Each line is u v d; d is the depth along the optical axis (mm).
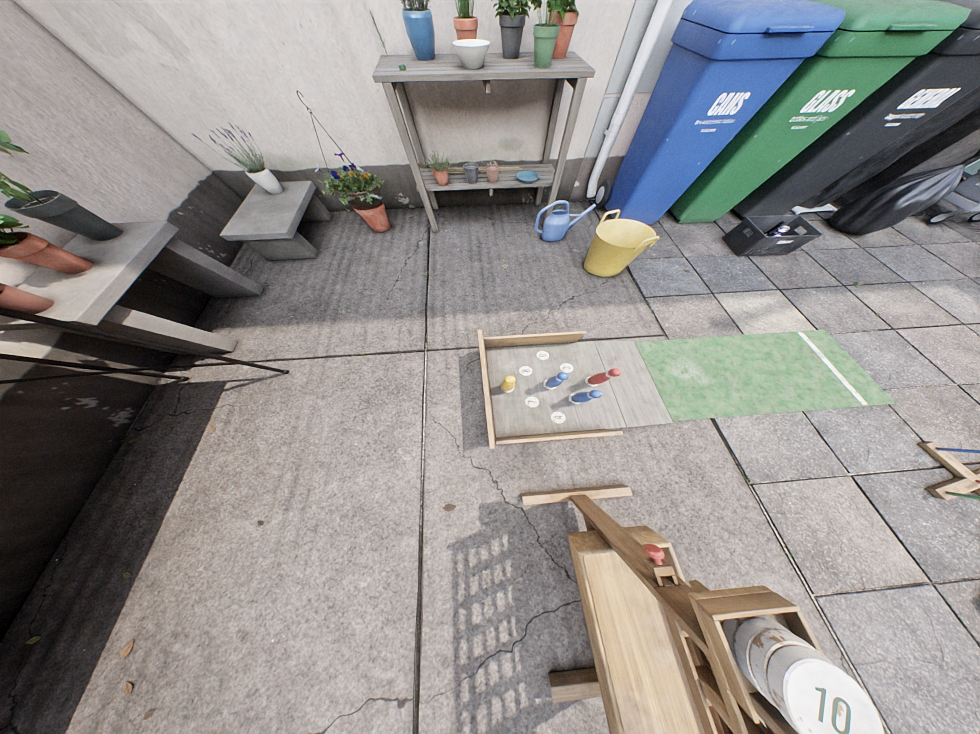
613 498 840
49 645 668
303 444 929
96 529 796
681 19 902
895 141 1276
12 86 801
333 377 1066
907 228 1601
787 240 1337
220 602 709
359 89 1102
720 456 907
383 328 1196
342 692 626
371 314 1240
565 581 734
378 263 1430
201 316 1233
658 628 503
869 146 1184
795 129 1079
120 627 684
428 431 951
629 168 1348
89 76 972
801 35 788
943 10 764
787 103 982
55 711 611
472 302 1281
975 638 675
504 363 1051
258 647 665
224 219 1430
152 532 791
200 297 1259
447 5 897
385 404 1006
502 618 693
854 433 949
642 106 1243
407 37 964
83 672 643
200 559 758
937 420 974
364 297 1297
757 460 900
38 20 863
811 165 1260
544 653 660
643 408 973
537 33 817
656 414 970
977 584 730
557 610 701
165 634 677
